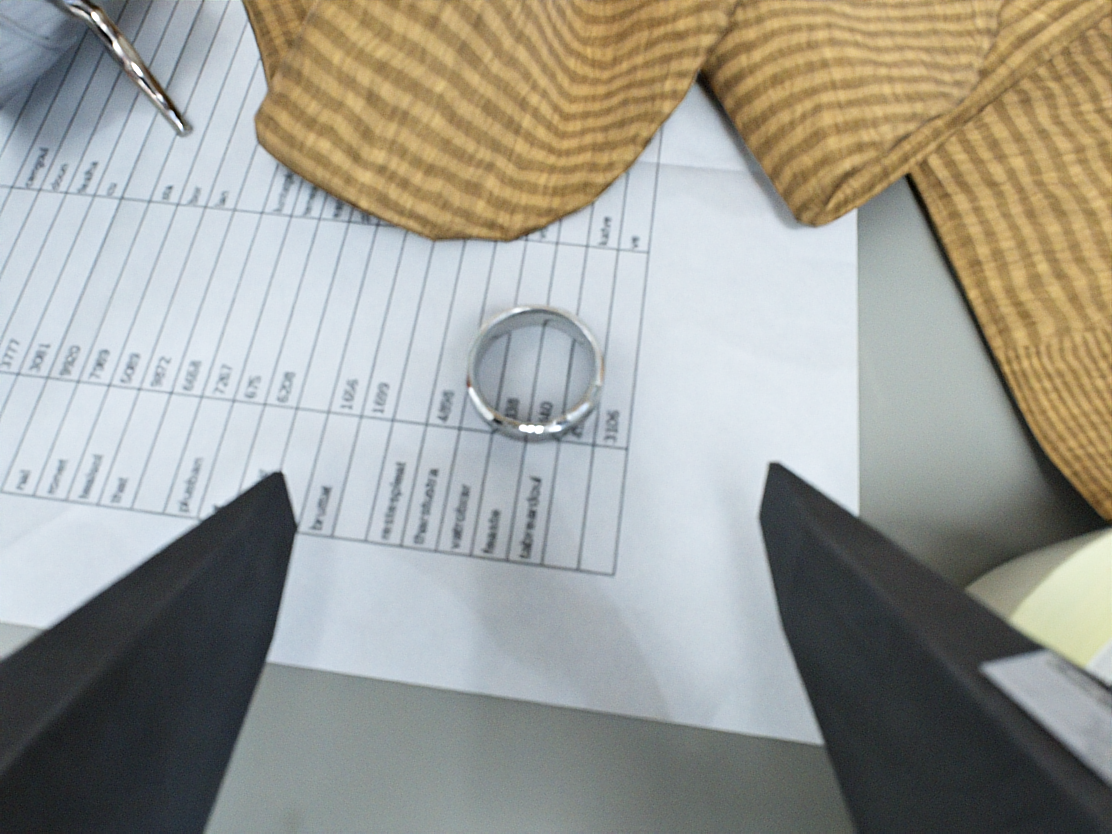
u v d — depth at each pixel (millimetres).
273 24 160
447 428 130
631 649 116
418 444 129
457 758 111
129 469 129
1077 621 92
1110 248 135
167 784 72
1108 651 90
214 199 149
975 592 111
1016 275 133
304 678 116
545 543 122
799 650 89
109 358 137
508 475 126
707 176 147
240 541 83
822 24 137
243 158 152
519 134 142
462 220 137
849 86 129
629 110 142
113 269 143
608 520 123
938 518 122
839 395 130
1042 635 91
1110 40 152
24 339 139
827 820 107
